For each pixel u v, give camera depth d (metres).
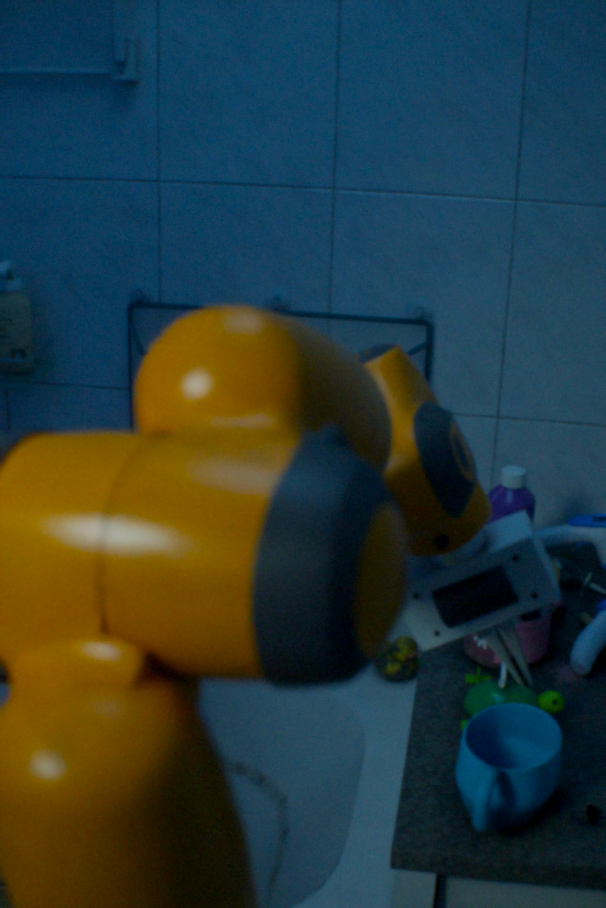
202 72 1.589
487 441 1.726
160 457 0.486
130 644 0.470
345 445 0.529
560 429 1.701
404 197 1.611
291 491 0.462
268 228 1.659
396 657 1.788
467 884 1.132
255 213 1.653
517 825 1.116
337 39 1.544
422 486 0.838
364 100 1.570
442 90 1.548
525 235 1.604
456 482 0.851
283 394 0.542
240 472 0.475
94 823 0.434
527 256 1.615
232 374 0.539
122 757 0.439
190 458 0.484
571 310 1.633
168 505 0.467
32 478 0.494
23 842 0.446
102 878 0.443
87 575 0.471
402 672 1.787
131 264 1.711
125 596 0.466
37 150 1.668
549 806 1.156
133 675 0.466
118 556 0.466
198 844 0.460
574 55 1.502
